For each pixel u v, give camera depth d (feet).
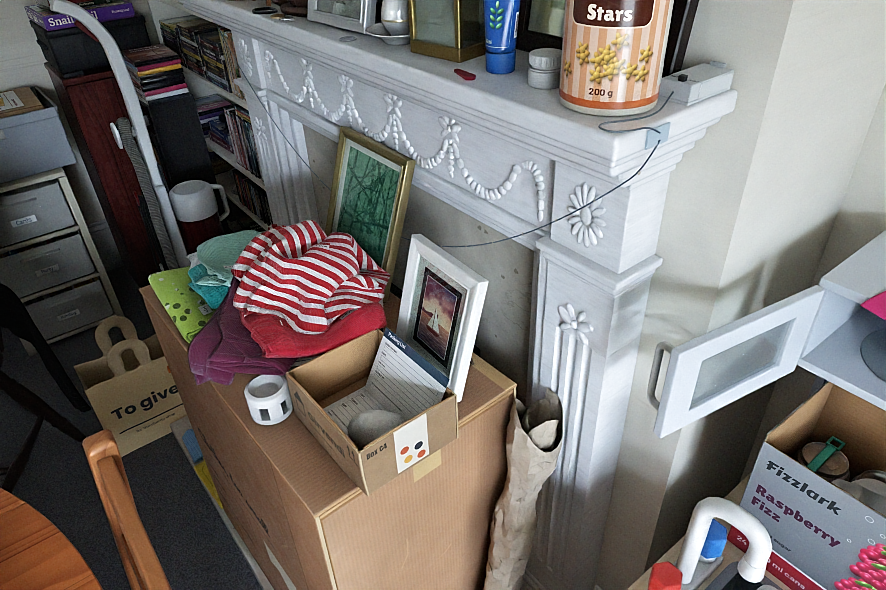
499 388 3.117
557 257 2.676
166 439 6.160
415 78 2.427
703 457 3.317
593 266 2.563
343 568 2.858
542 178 2.690
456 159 3.141
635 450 3.223
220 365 2.962
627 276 2.495
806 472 2.349
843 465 2.676
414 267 3.131
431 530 3.231
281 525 3.288
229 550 5.145
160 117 6.704
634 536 3.519
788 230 2.638
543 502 3.718
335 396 3.098
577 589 3.899
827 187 2.701
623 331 2.748
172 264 6.155
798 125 2.246
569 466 3.327
